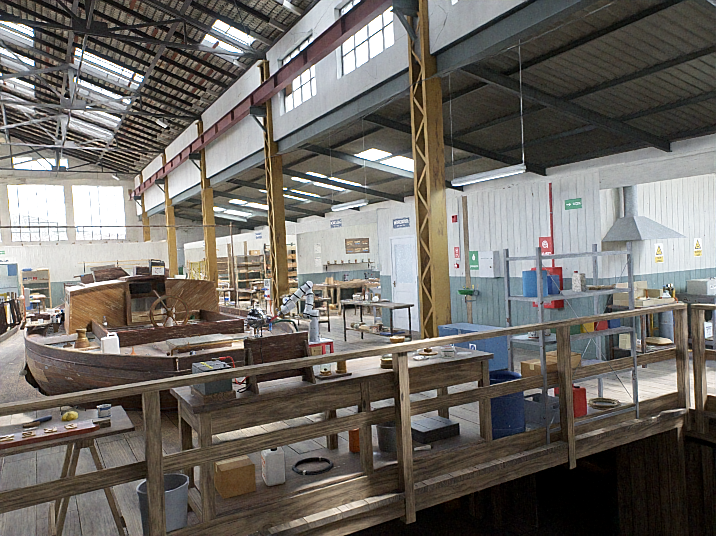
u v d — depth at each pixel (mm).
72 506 4131
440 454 4320
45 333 10606
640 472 6565
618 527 7379
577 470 9008
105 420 3252
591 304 8189
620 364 5354
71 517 3953
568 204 8429
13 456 5327
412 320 12160
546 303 8709
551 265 8774
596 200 8015
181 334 8167
